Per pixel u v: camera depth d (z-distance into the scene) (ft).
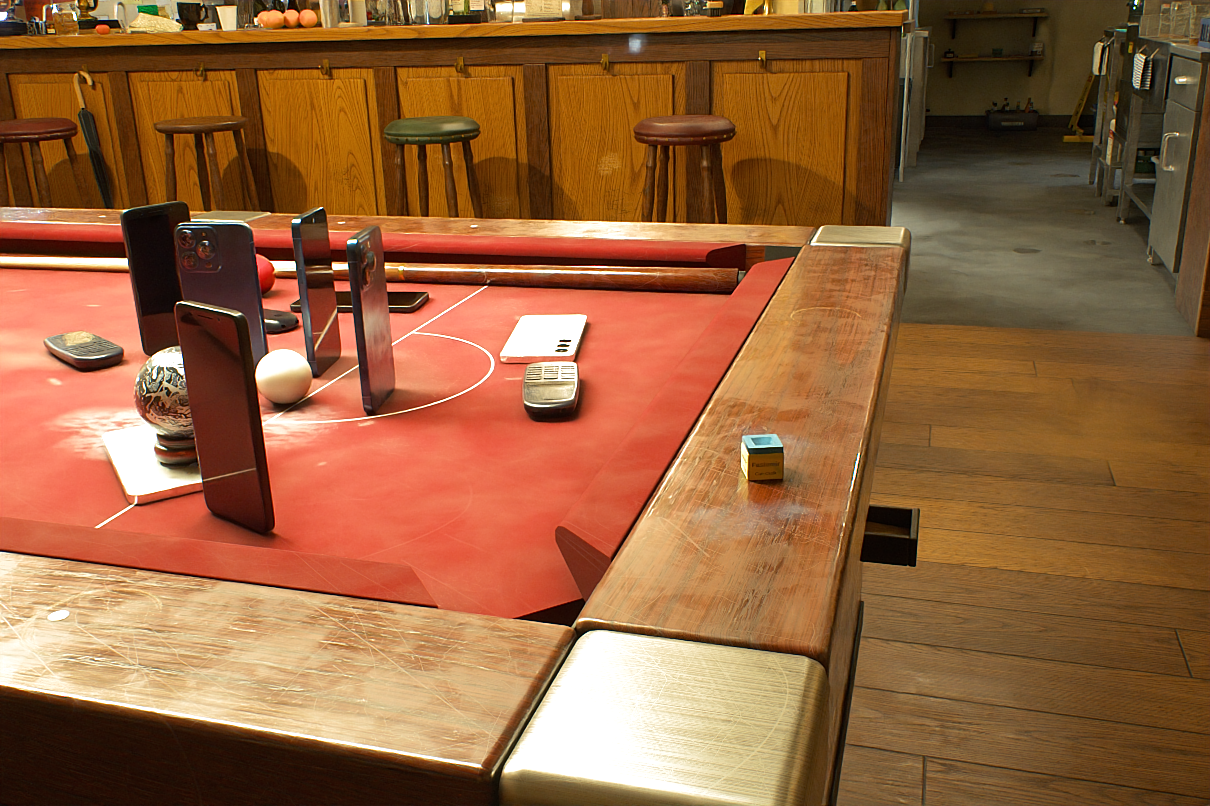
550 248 4.517
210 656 1.662
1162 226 14.770
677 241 4.498
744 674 1.558
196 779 1.534
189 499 2.550
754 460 2.198
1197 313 12.448
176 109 15.221
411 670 1.610
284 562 1.956
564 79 13.544
